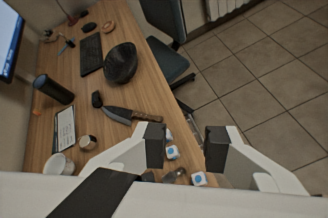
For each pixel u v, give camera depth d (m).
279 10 1.639
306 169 1.021
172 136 0.580
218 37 1.733
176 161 0.537
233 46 1.619
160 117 0.606
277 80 1.327
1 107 0.783
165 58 1.156
